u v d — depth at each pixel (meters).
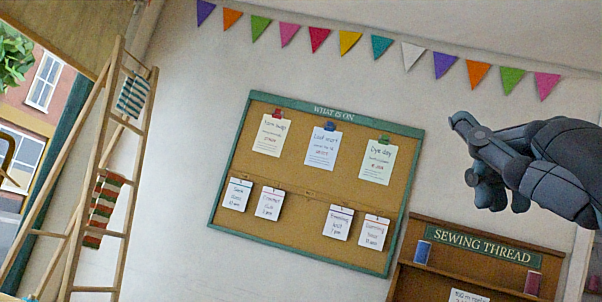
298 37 3.161
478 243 2.746
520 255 2.704
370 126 2.962
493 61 2.958
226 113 3.126
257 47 3.186
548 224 2.736
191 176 3.075
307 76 3.100
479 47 2.958
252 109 3.094
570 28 2.523
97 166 2.477
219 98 3.153
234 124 3.104
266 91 3.118
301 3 3.059
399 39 3.066
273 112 3.068
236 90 3.147
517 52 2.890
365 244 2.816
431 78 2.989
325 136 2.994
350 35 3.098
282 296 2.856
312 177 2.957
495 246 2.731
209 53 3.225
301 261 2.881
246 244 2.944
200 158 3.091
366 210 2.869
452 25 2.811
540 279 2.604
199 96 3.174
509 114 2.883
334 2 2.937
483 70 2.937
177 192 3.067
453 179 2.854
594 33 2.506
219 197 3.006
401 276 2.771
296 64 3.126
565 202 0.411
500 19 2.622
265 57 3.165
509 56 2.950
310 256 2.859
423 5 2.701
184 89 3.198
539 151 0.435
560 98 2.861
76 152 3.048
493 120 2.889
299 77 3.106
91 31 2.847
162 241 3.019
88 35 2.832
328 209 2.906
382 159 2.919
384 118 2.980
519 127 0.463
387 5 2.804
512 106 2.890
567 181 0.410
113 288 2.694
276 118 3.058
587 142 0.422
